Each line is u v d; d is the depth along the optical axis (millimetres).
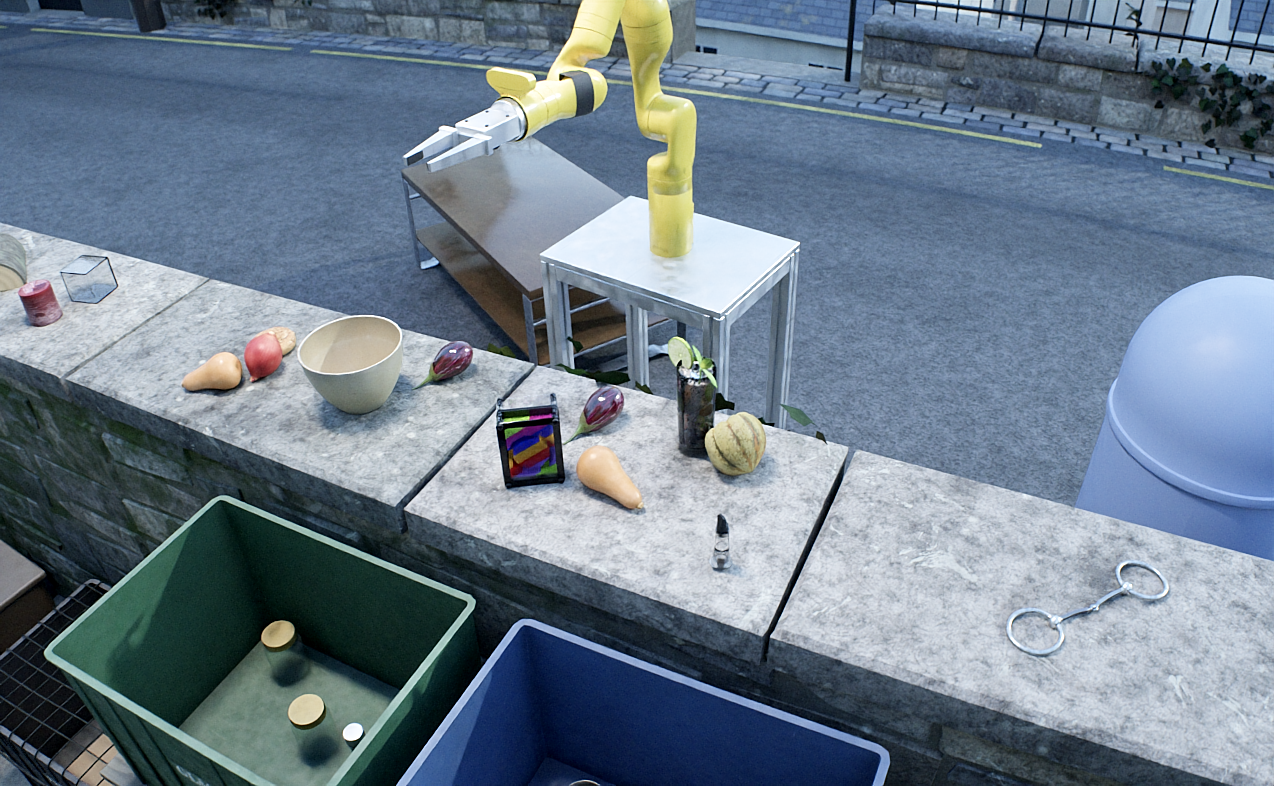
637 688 1316
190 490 1805
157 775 1418
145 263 2121
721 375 1895
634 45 1693
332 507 1572
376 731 1210
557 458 1432
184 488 1814
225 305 1945
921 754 1232
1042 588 1248
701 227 2088
